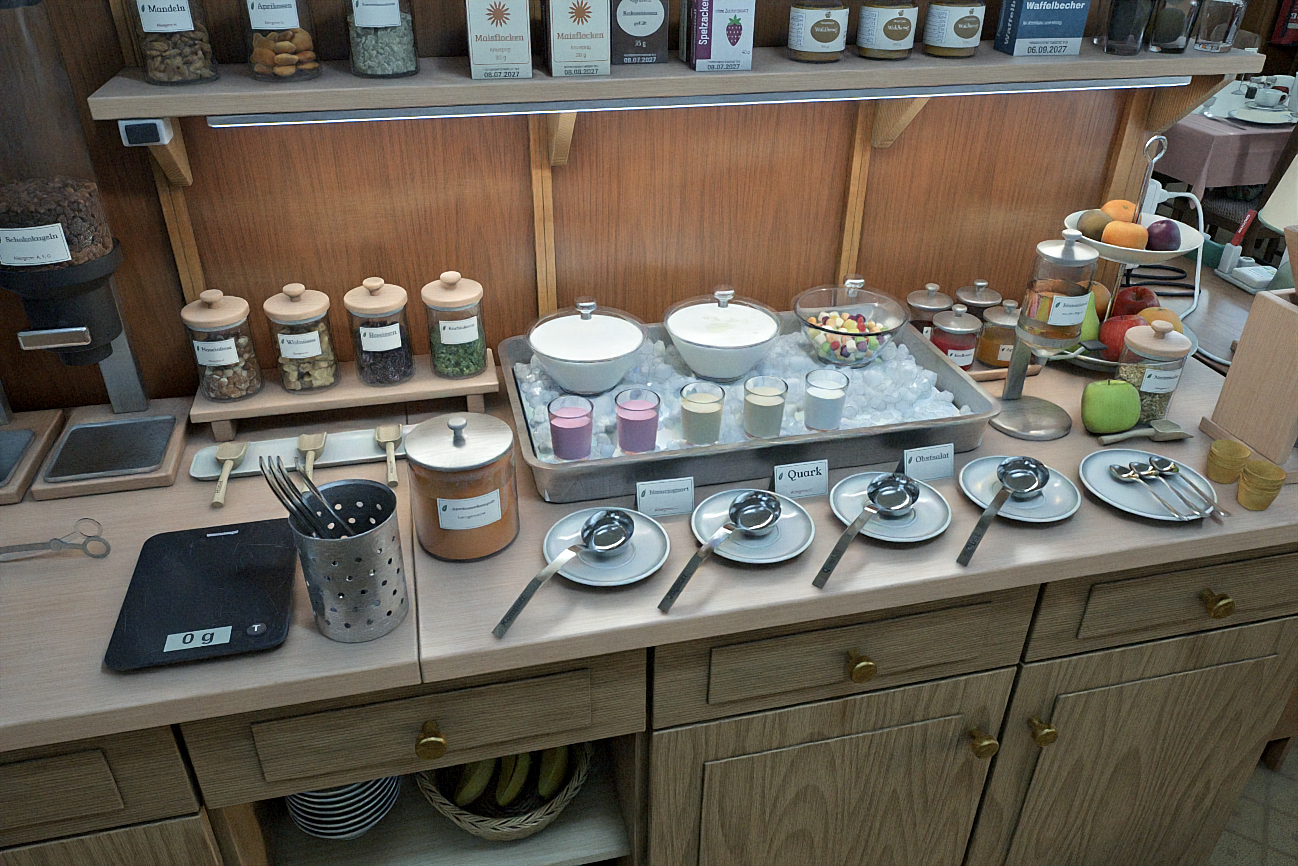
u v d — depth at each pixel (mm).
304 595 1035
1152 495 1202
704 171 1439
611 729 1102
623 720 1100
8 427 1292
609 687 1067
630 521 1089
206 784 1000
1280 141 3370
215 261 1338
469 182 1365
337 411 1378
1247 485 1178
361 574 930
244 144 1271
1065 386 1466
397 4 1100
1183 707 1347
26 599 1024
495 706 1035
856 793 1268
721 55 1188
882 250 1579
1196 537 1141
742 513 1141
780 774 1210
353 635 966
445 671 969
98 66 1187
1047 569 1105
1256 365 1250
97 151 1234
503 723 1051
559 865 1280
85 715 893
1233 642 1304
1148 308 1504
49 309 1105
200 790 1032
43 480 1184
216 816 1056
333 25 1225
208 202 1296
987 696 1236
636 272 1495
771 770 1202
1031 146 1547
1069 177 1592
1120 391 1294
